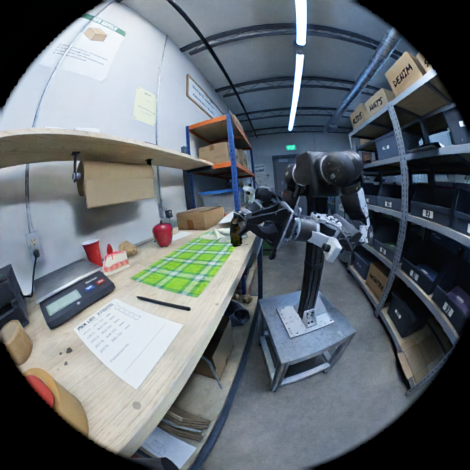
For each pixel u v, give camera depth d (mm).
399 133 459
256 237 718
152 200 882
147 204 842
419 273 398
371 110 700
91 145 314
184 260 493
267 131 3811
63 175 337
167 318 231
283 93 1906
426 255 485
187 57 998
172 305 260
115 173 449
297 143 3875
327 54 759
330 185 432
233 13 400
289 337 531
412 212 515
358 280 1269
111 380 83
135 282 353
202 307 264
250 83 1647
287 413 333
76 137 227
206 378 519
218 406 352
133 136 679
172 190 1076
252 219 265
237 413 386
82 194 376
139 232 779
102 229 549
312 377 533
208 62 1159
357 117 984
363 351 542
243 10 356
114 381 84
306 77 1343
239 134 1520
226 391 440
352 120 1116
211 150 1295
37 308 127
